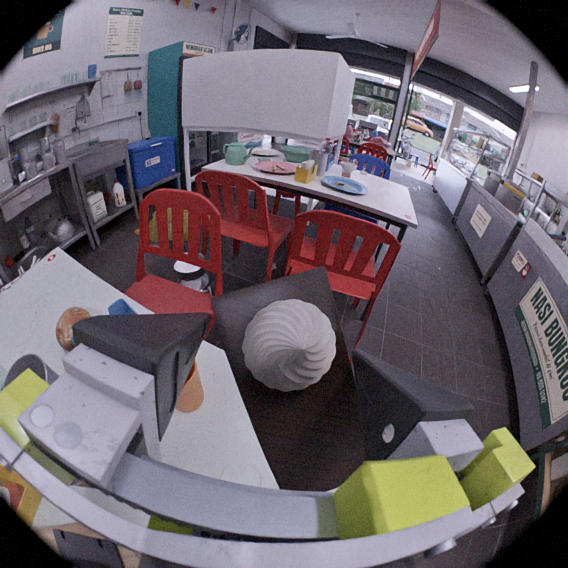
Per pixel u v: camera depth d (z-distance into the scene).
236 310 0.097
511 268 1.416
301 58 1.278
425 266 2.071
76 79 1.034
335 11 2.106
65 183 1.584
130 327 0.056
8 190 0.742
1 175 0.696
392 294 1.710
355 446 0.097
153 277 0.965
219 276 0.849
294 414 0.096
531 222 1.167
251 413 0.094
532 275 1.102
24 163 0.915
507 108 2.596
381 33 2.586
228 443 0.296
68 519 0.114
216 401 0.344
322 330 0.082
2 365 0.252
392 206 1.066
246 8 2.143
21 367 0.186
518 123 2.691
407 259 2.113
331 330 0.091
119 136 1.958
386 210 1.008
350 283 1.076
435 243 2.494
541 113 1.760
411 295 1.726
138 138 2.227
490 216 1.918
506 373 1.174
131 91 1.734
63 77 0.886
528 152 2.662
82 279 0.494
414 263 2.080
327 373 0.099
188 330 0.071
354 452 0.097
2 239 1.050
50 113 1.013
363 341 1.366
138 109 1.981
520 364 0.998
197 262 0.870
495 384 1.114
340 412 0.098
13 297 0.393
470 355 1.311
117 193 1.846
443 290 1.827
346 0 1.617
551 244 0.896
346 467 0.096
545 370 0.722
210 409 0.332
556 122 1.369
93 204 1.626
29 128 0.884
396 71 3.587
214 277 1.645
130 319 0.062
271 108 1.657
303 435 0.095
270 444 0.093
